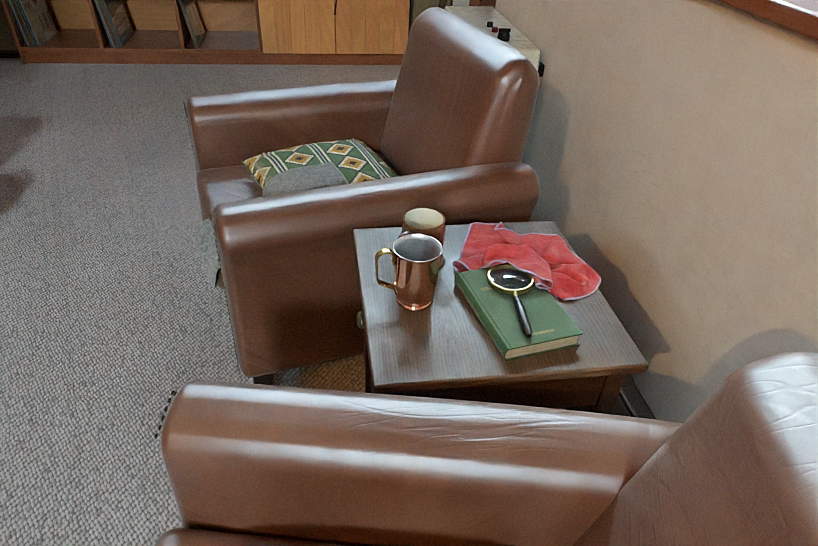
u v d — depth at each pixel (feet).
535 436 2.569
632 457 2.521
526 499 2.529
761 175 3.459
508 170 4.662
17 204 7.646
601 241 5.457
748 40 3.511
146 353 5.603
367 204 4.235
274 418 2.602
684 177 4.178
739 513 1.768
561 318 3.311
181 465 2.599
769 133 3.383
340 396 2.708
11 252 6.803
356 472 2.536
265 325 4.509
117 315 6.016
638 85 4.707
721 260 3.838
